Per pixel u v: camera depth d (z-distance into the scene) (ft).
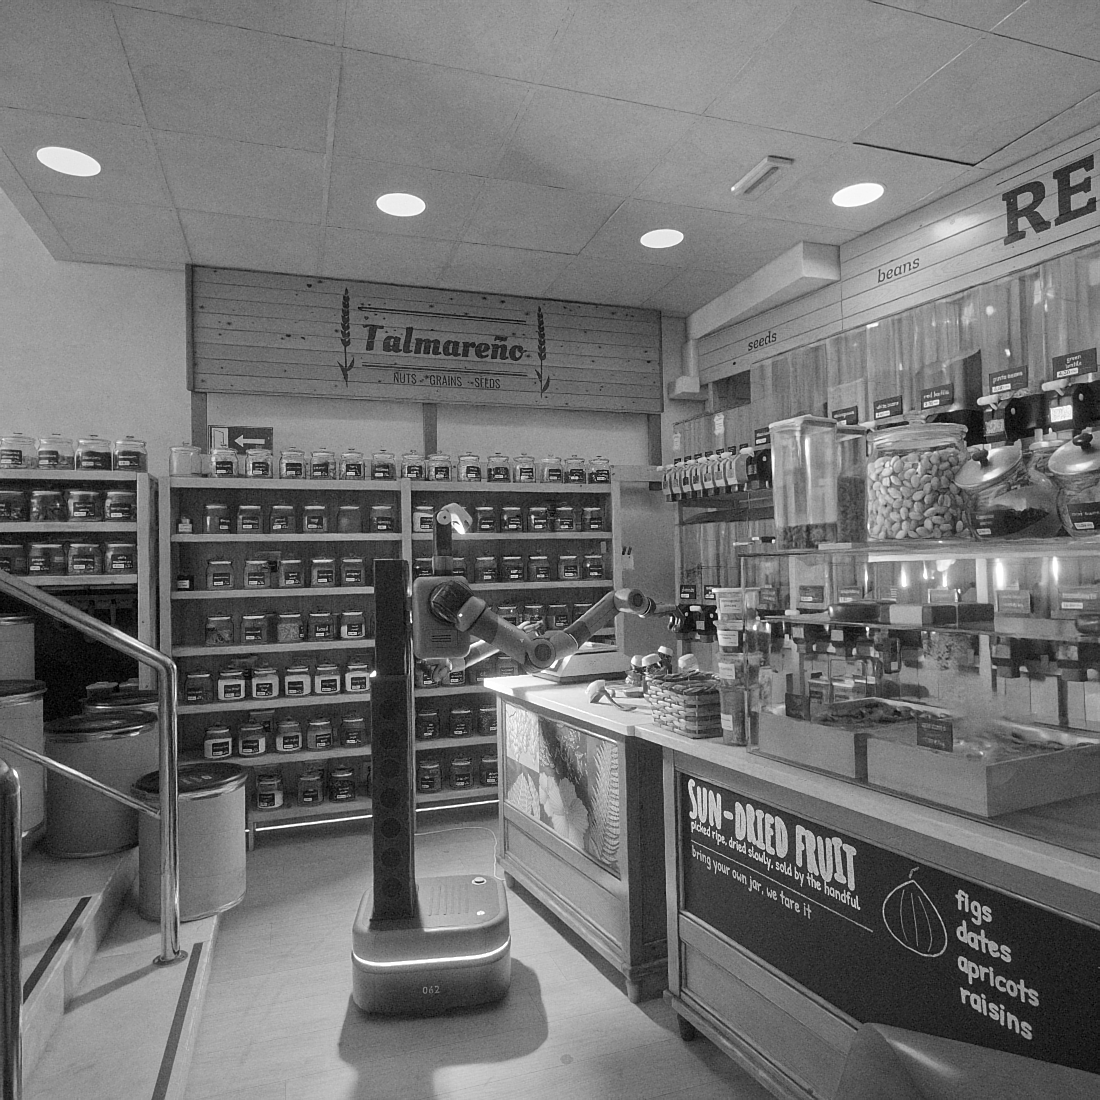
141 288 12.386
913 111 8.618
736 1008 6.090
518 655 7.244
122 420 12.238
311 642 12.085
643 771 7.443
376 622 7.553
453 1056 6.602
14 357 11.795
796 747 5.475
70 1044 5.912
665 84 8.014
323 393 12.854
